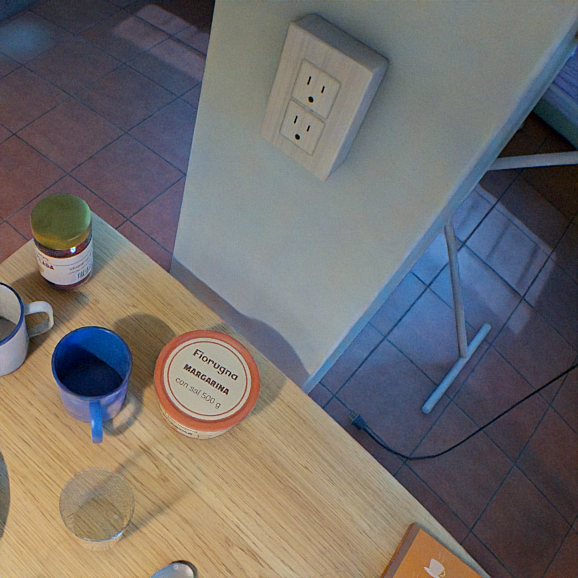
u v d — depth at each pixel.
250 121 0.484
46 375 0.669
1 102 1.744
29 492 0.633
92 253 0.668
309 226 0.530
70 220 0.603
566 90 0.638
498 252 1.570
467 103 0.314
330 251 0.533
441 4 0.274
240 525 0.619
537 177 1.664
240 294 0.711
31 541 0.618
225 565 0.608
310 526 0.617
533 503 1.356
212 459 0.639
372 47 0.337
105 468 0.638
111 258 0.711
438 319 1.504
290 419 0.650
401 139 0.379
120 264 0.708
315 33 0.340
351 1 0.320
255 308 0.708
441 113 0.336
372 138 0.399
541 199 1.636
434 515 1.355
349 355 1.475
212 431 0.592
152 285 0.699
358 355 1.475
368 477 0.630
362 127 0.398
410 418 1.425
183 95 1.740
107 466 0.639
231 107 0.487
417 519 0.616
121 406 0.644
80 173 1.649
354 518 0.618
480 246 1.575
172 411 0.589
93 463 0.640
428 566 0.592
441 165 0.368
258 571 0.605
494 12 0.252
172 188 1.628
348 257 0.519
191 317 0.686
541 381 1.450
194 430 0.602
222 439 0.645
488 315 1.508
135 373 0.668
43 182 1.642
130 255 0.711
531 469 1.381
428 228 0.425
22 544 0.618
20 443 0.648
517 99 0.284
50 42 1.829
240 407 0.590
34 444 0.647
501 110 0.298
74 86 1.758
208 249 0.692
